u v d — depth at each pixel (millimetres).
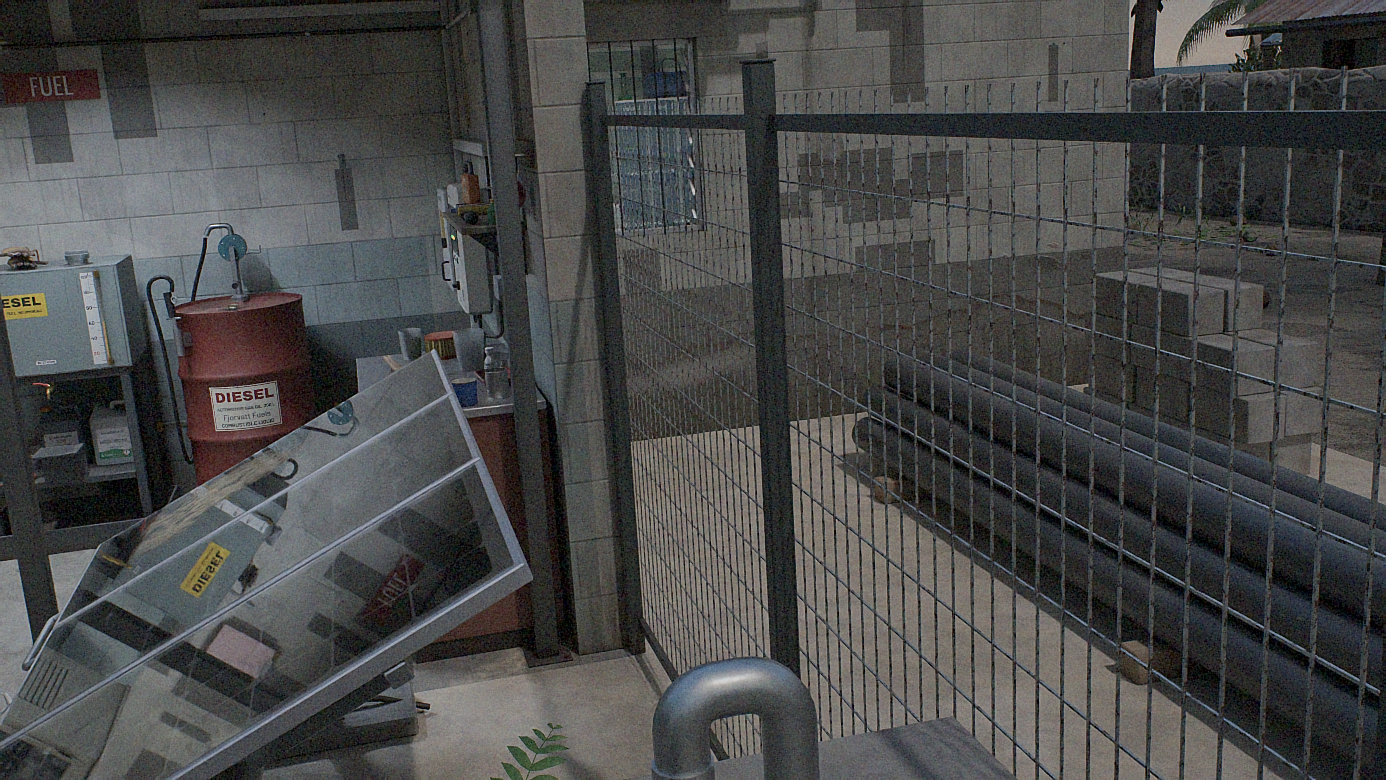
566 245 3992
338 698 2054
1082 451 4466
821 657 4164
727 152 6735
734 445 6729
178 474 6334
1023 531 4586
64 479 5640
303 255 6279
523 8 3828
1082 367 7567
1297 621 3368
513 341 4020
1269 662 3406
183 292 6168
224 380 5652
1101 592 4116
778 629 2595
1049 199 7286
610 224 3949
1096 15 7131
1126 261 1361
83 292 5497
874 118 1906
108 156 5960
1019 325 7400
